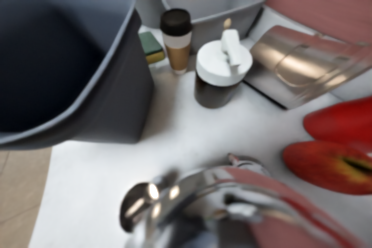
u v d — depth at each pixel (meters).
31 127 0.128
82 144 0.192
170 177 0.170
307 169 0.143
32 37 0.131
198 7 0.320
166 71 0.280
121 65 0.107
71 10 0.156
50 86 0.138
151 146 0.191
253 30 0.334
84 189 0.164
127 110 0.145
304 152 0.149
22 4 0.131
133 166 0.176
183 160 0.181
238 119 0.218
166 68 0.285
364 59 0.148
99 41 0.184
